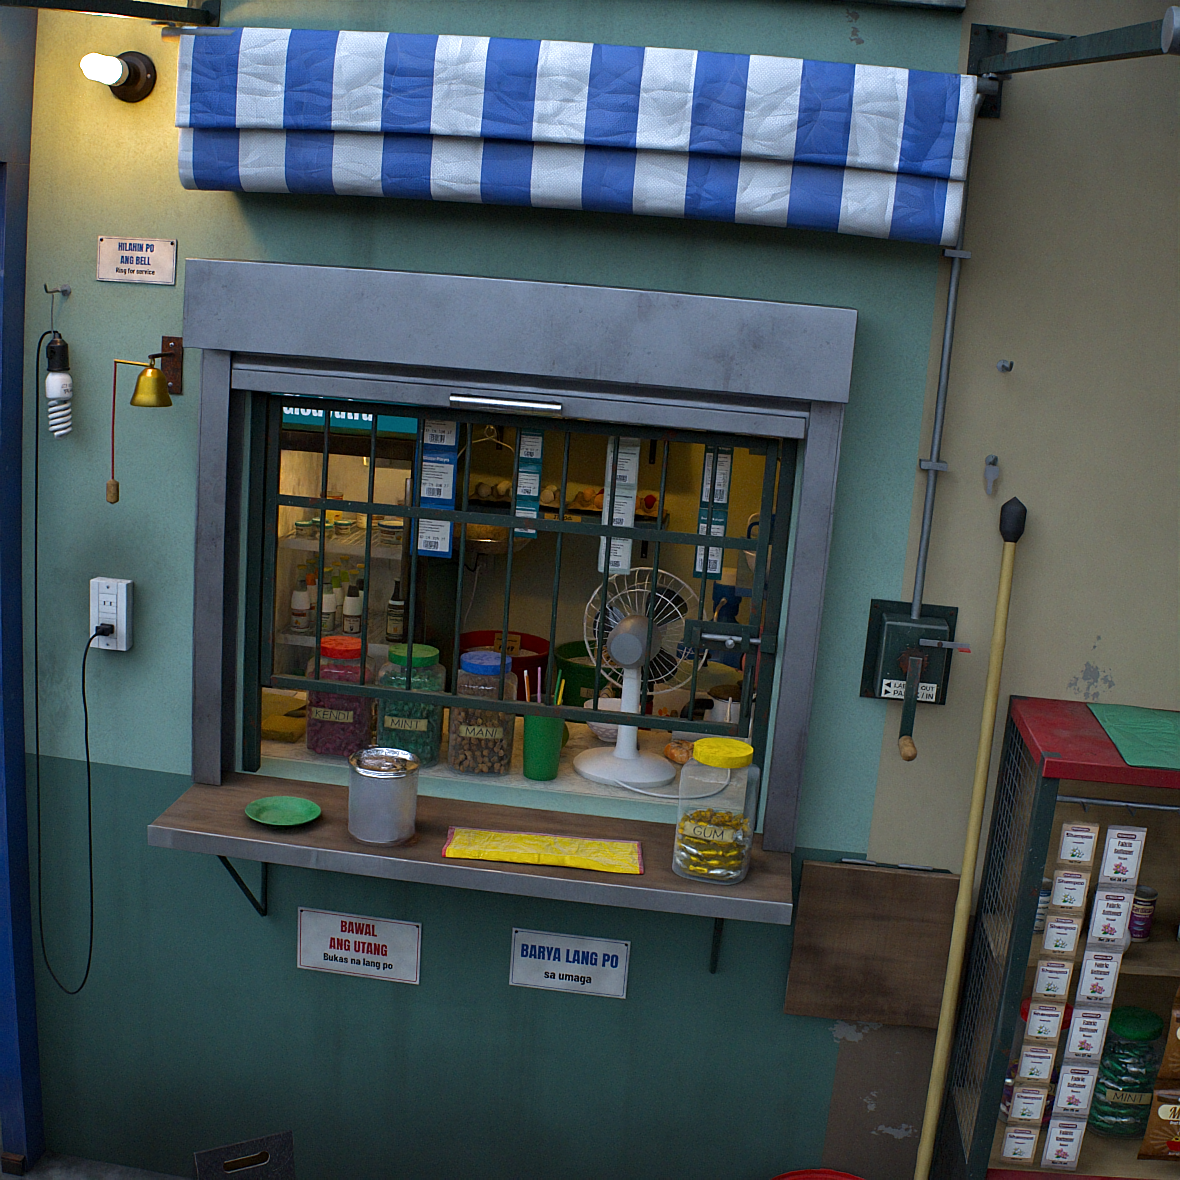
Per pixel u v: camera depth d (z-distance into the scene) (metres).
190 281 2.374
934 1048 2.707
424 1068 2.817
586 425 2.541
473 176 2.291
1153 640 2.513
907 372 2.463
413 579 2.631
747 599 4.712
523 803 2.699
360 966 2.781
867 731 2.595
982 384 2.455
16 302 2.551
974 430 2.472
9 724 2.689
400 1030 2.805
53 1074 2.911
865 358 2.466
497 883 2.391
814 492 2.432
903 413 2.478
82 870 2.804
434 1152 2.855
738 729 2.624
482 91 2.239
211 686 2.604
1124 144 2.351
